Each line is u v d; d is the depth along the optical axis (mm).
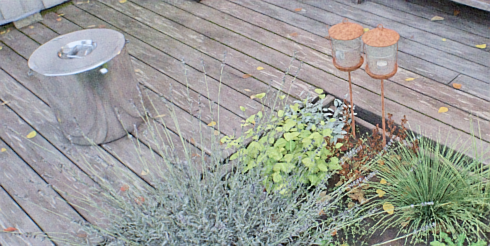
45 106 2564
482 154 1946
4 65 2902
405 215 1939
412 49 2796
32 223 1960
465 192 1980
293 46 2892
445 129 2258
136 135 2343
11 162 2244
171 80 2686
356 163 2008
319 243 1702
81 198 1908
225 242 1696
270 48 2888
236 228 1746
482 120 2293
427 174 2146
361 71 2655
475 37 2859
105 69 2151
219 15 3243
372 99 2460
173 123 2398
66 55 2226
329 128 2049
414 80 2565
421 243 1886
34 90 2684
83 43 2295
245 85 2612
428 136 2228
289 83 2605
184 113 2454
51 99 2186
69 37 2325
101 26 3209
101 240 1876
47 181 2139
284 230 1797
